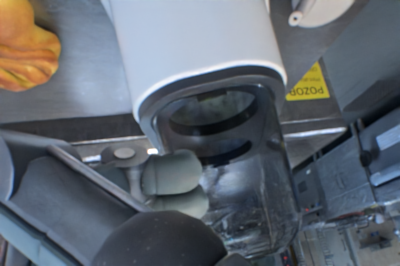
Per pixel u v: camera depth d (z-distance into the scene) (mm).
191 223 60
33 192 65
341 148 3841
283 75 244
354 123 3729
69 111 557
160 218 59
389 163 3275
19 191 65
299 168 5254
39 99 506
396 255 8861
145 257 53
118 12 245
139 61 228
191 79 215
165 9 223
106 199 67
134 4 232
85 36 407
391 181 3295
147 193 123
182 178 122
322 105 824
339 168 3924
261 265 7429
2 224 64
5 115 525
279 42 510
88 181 71
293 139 797
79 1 357
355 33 2065
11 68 366
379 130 3326
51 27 381
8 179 64
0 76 371
